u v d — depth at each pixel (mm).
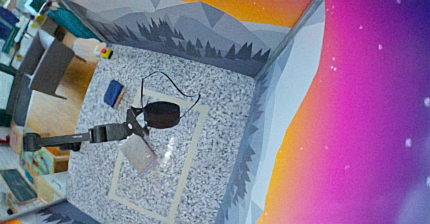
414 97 75
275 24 501
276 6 419
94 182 919
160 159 948
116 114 995
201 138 966
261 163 512
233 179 824
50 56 1327
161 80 1026
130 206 896
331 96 245
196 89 1013
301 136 320
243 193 578
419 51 63
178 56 1042
